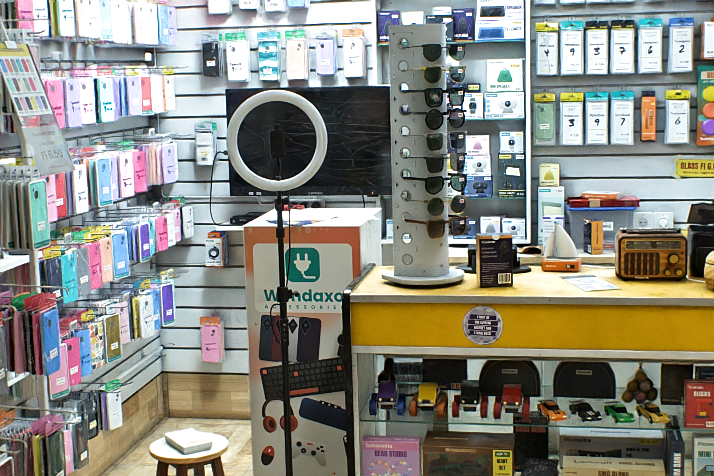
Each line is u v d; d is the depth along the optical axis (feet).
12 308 9.718
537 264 15.197
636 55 15.700
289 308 11.058
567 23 15.514
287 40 16.541
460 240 15.998
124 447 16.129
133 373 16.476
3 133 12.593
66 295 12.701
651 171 15.899
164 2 15.798
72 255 12.771
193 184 17.127
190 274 17.353
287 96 9.758
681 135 15.521
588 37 15.577
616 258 10.079
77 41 13.938
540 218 15.916
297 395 11.179
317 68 16.233
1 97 9.378
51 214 12.271
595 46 15.574
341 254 10.883
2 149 12.611
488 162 15.826
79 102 12.930
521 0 15.418
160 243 15.783
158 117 17.043
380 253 12.035
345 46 16.110
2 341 9.138
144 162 14.986
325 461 11.230
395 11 15.751
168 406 17.747
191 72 16.911
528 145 15.630
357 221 11.094
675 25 15.295
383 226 16.473
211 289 17.328
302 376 11.140
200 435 13.585
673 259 9.835
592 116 15.705
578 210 15.444
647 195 15.958
